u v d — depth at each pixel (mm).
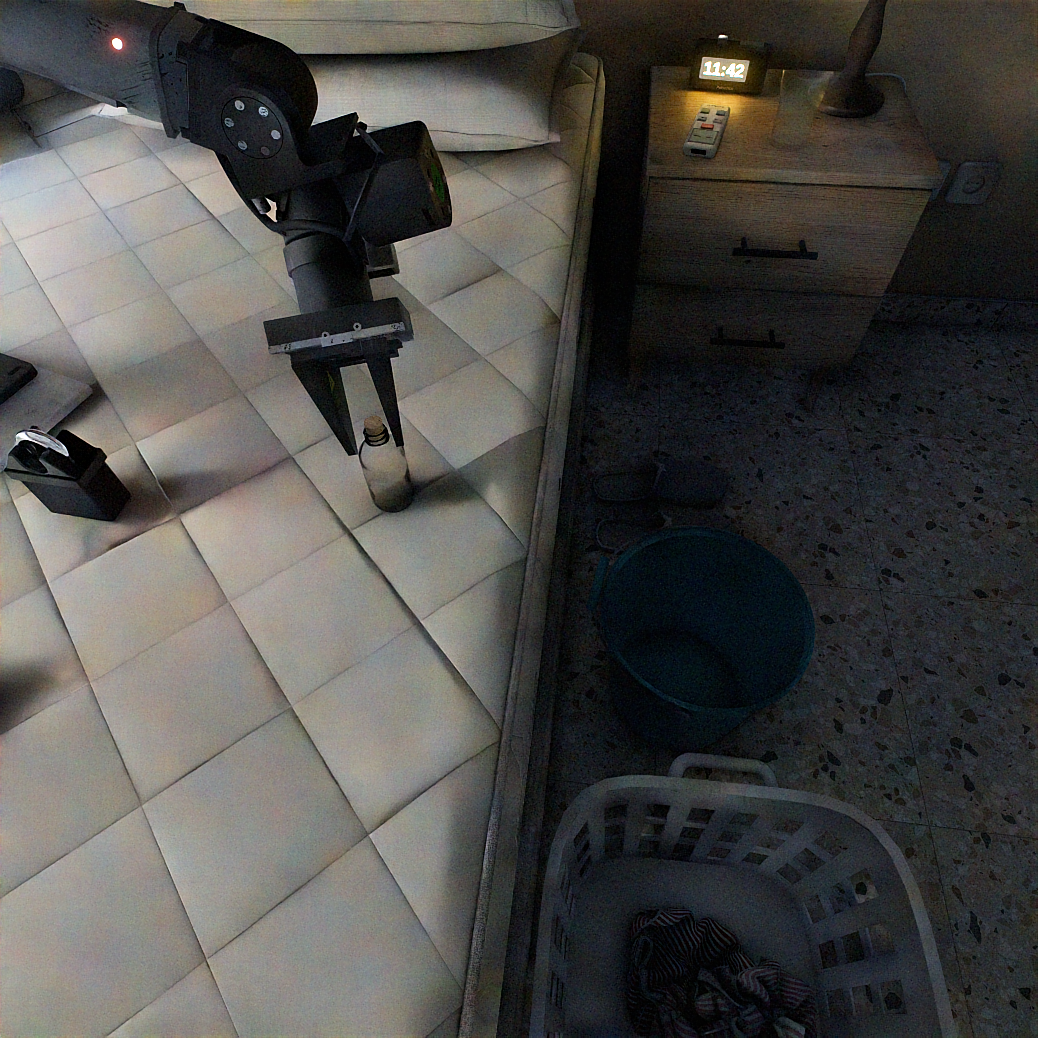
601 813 824
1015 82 1248
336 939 429
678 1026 722
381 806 475
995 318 1626
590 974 891
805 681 1127
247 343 772
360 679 531
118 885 449
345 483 648
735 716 875
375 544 606
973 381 1539
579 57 1224
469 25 835
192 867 455
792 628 939
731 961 849
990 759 1048
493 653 547
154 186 982
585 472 1401
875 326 1657
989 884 948
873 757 1053
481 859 465
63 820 474
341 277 495
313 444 679
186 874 452
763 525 1314
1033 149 1334
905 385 1535
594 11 1239
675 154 1081
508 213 923
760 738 1073
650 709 924
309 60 954
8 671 540
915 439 1439
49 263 872
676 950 854
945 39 1209
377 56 943
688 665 1142
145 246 891
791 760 1052
